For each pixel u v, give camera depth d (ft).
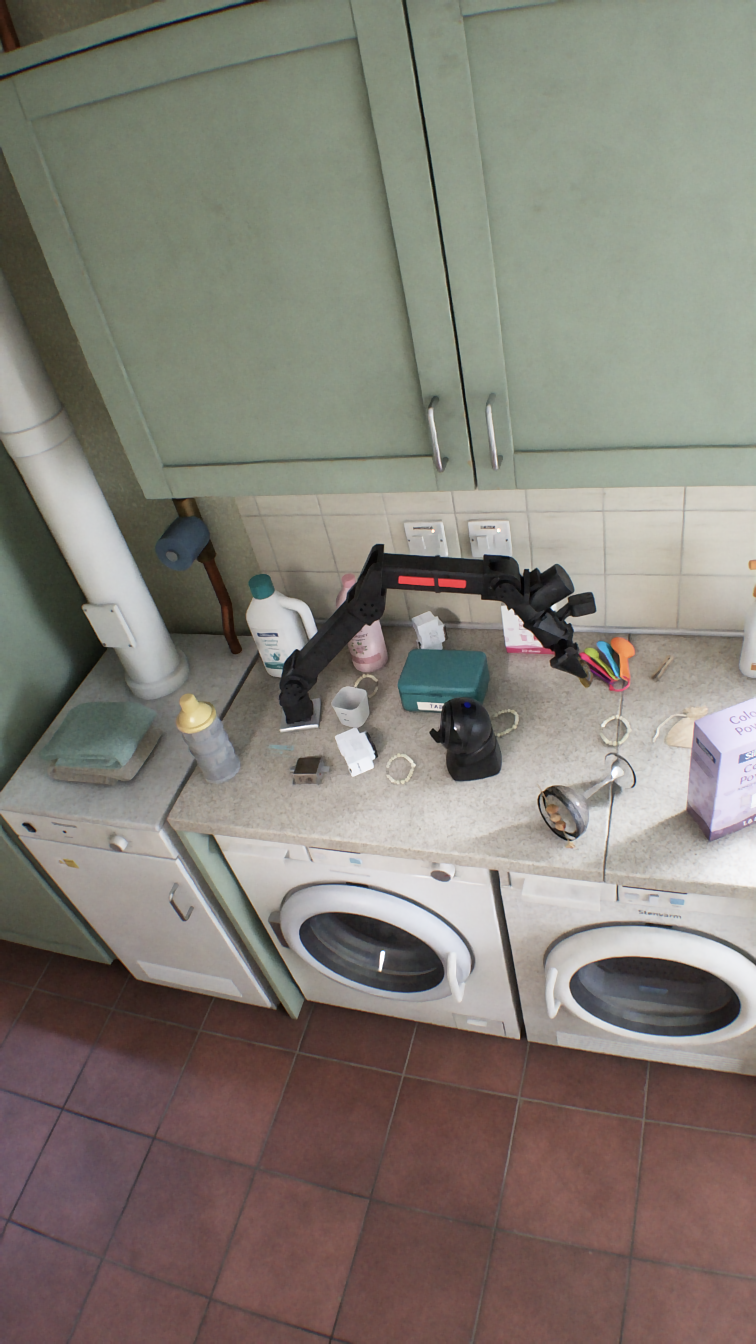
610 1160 5.836
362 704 5.385
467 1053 6.650
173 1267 5.760
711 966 4.771
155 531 6.271
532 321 3.428
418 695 5.362
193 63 2.997
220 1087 6.789
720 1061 5.971
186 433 4.302
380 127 3.017
